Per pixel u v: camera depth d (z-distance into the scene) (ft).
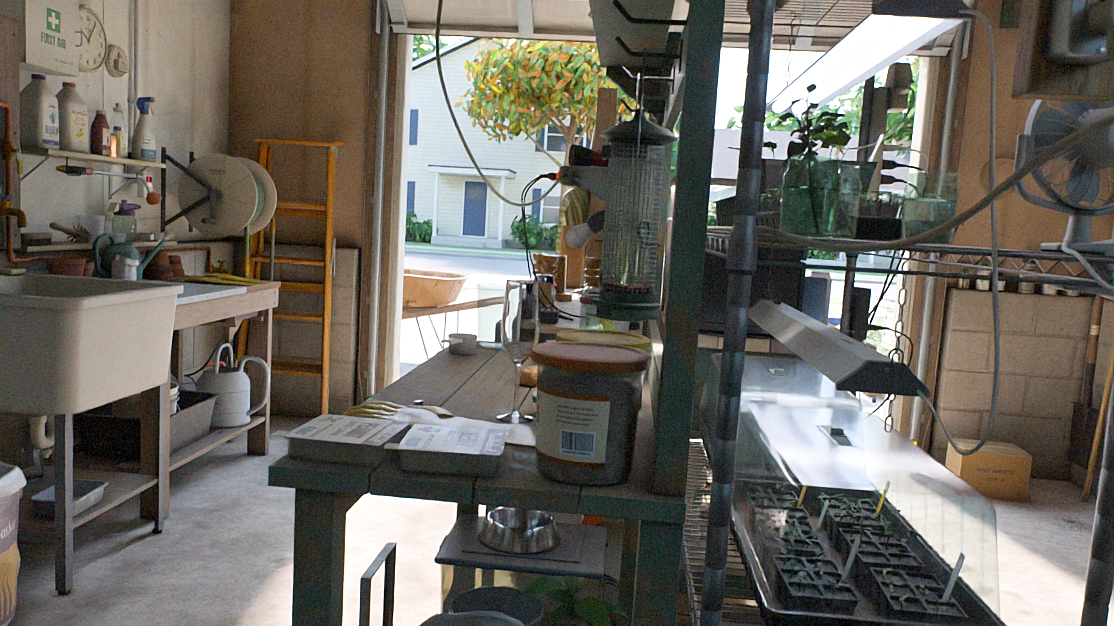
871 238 4.017
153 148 11.684
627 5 4.702
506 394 4.907
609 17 5.001
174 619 7.598
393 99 14.555
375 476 3.272
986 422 14.008
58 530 7.852
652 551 3.241
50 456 9.933
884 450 14.895
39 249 9.704
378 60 14.509
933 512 11.926
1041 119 3.231
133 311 8.467
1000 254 3.002
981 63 13.734
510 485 3.243
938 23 3.462
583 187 9.025
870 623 3.308
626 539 6.816
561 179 7.131
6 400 7.716
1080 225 3.305
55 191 10.632
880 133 6.628
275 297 12.470
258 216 13.745
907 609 3.495
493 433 3.619
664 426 3.205
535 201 6.700
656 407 4.143
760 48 2.975
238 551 9.155
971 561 10.165
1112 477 3.025
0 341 7.621
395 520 10.353
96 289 9.420
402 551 9.424
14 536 7.277
